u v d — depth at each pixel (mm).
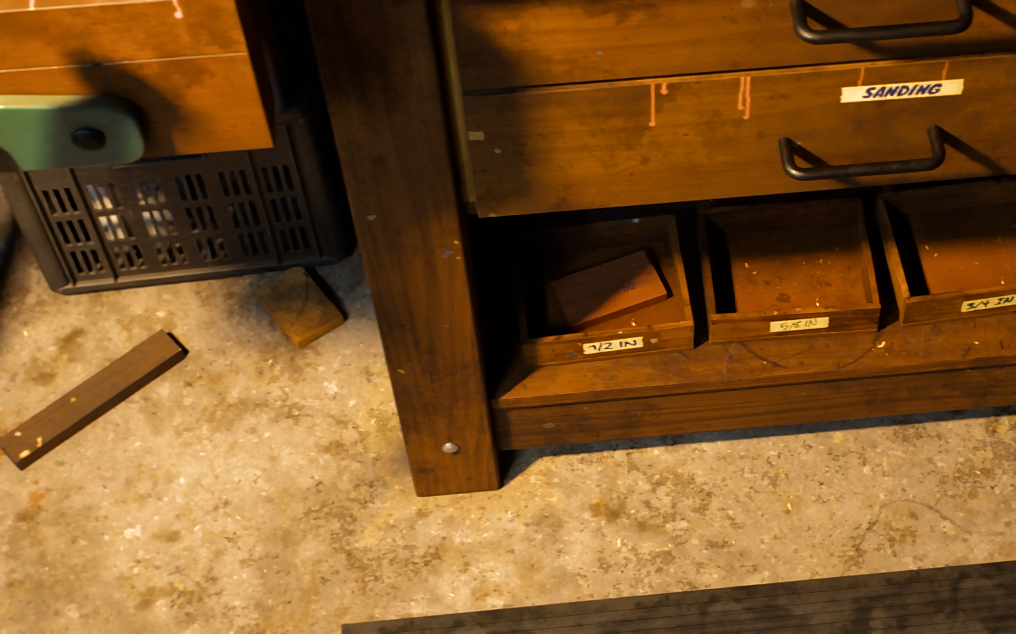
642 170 1558
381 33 1397
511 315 1913
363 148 1504
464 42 1407
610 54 1435
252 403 2049
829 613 1921
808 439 2032
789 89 1492
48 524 1969
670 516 1981
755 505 1989
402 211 1577
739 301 1917
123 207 2007
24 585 1932
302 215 2061
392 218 1584
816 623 1917
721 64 1459
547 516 1980
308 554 1954
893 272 1909
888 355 1892
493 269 1943
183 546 1957
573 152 1529
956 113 1540
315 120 1947
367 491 1993
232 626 1910
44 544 1957
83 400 2027
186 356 2080
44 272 2072
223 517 1975
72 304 2115
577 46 1424
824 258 1946
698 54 1446
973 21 1449
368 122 1478
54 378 2064
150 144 1280
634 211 1984
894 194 1944
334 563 1948
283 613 1918
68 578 1937
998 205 1985
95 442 2022
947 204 1969
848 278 1933
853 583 1941
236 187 2189
